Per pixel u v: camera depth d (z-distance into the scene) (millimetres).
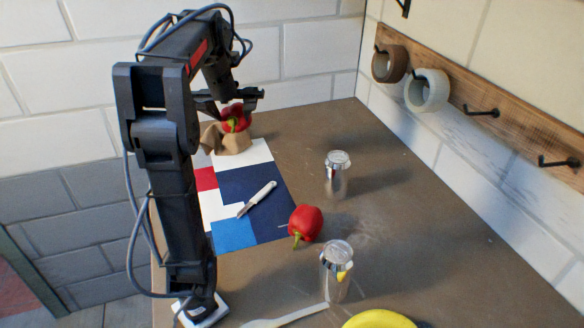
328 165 842
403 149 1088
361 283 718
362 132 1163
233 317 661
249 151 1074
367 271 741
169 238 541
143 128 434
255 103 752
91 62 1006
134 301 1651
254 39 1120
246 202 900
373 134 1154
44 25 916
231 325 648
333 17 1163
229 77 698
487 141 804
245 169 1006
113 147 1184
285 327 646
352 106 1301
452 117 896
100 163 1204
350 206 892
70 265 1434
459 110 868
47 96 1021
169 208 505
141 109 472
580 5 568
